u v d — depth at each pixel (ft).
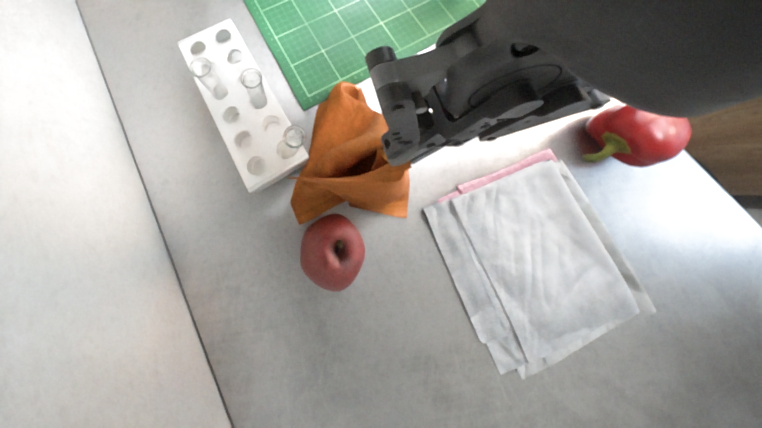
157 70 1.358
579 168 1.245
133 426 0.628
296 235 1.131
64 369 0.555
